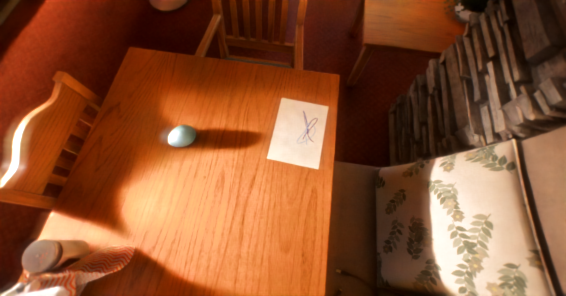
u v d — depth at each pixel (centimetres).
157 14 190.8
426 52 127.4
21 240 130.1
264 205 65.3
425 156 108.3
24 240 130.1
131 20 188.2
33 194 63.0
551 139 60.7
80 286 57.8
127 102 76.4
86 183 67.0
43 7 192.1
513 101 69.8
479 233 62.2
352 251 88.3
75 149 73.9
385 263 80.7
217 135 72.7
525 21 71.0
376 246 89.1
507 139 75.1
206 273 59.3
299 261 60.5
